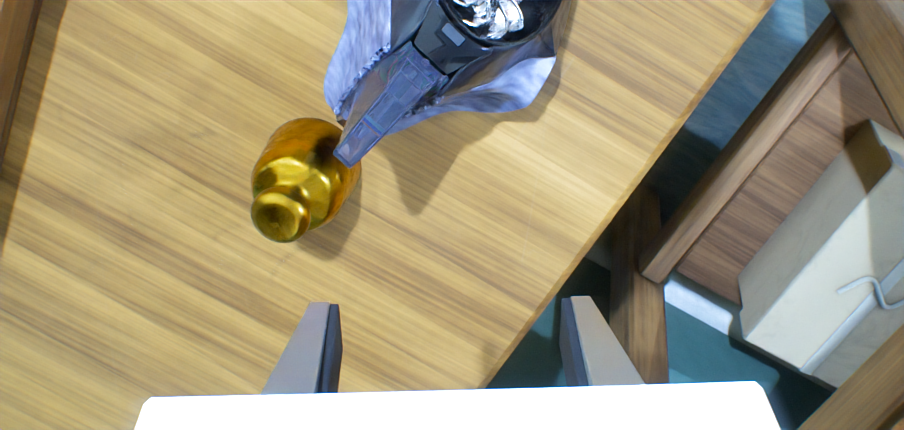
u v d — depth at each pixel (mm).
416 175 444
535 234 451
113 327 512
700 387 159
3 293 511
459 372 496
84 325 514
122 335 514
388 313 484
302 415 153
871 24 799
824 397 1229
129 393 534
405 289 476
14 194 479
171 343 512
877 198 851
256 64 428
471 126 429
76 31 431
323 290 482
